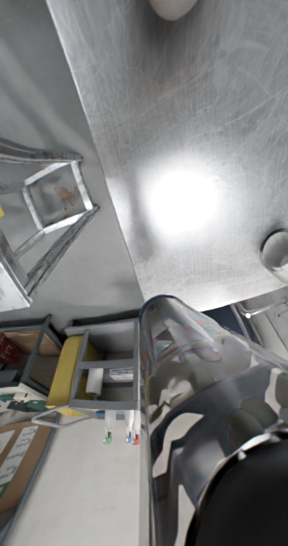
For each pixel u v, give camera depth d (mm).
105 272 1326
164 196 210
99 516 815
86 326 1464
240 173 189
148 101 144
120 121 155
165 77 135
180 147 175
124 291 1434
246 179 192
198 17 124
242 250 254
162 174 194
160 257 259
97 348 1640
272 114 151
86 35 125
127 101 143
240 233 238
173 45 127
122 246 1211
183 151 177
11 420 1250
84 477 901
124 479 852
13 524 888
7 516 932
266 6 126
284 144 166
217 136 164
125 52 128
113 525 791
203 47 129
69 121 739
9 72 663
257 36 130
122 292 1439
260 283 294
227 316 1200
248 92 142
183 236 241
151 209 219
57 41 622
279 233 219
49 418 1187
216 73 135
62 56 635
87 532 807
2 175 865
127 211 220
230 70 135
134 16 122
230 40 129
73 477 915
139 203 214
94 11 122
